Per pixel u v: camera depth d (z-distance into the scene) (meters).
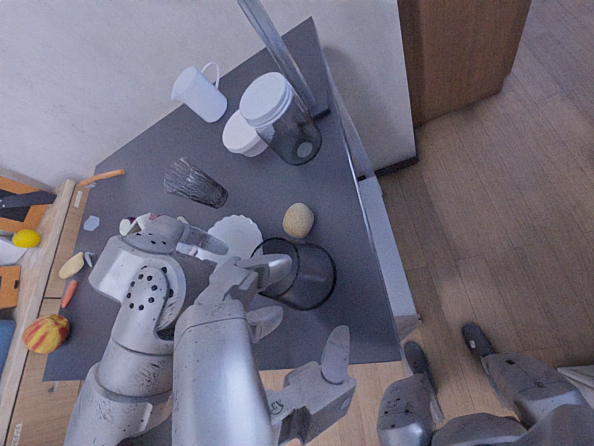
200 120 0.625
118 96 0.738
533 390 0.364
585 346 0.788
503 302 0.924
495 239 0.998
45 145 0.868
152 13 0.563
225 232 0.432
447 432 0.353
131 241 0.203
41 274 0.840
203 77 0.523
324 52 0.696
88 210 0.787
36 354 0.774
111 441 0.153
